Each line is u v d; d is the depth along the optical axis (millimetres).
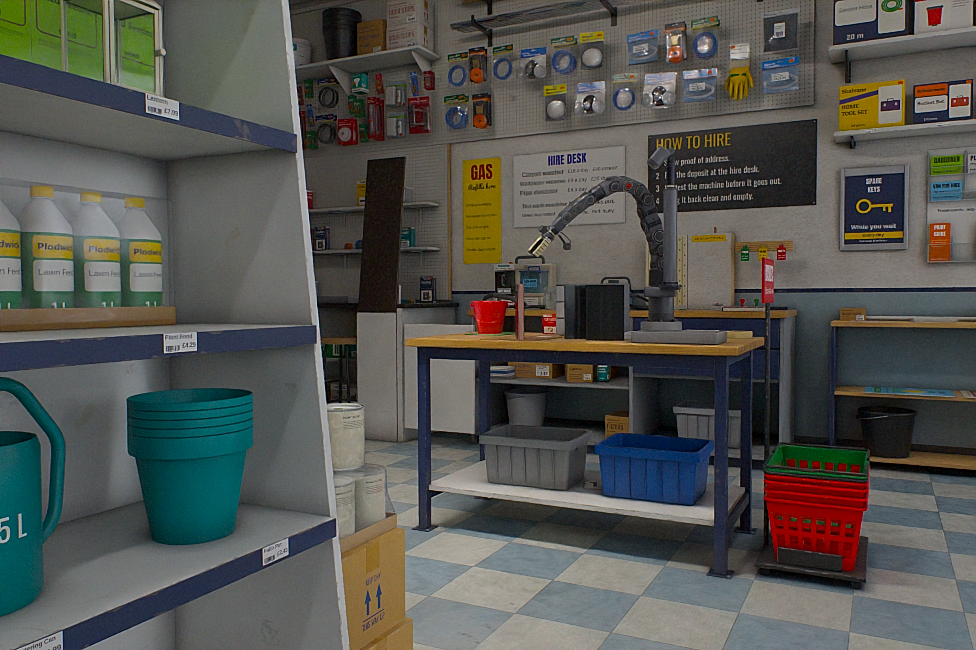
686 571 2673
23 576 1002
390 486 3882
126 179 1499
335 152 6074
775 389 4675
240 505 1497
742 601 2410
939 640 2133
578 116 5028
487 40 5447
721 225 4787
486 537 3058
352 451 1681
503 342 2940
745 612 2327
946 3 3992
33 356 946
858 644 2111
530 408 4935
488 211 5504
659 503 2875
